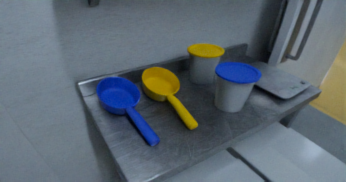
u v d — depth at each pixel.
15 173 0.750
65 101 0.689
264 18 0.981
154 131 0.511
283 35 0.817
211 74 0.774
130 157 0.442
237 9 0.849
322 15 0.915
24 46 0.516
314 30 0.956
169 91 0.653
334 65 2.910
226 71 0.542
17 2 0.444
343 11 1.086
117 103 0.586
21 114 0.627
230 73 0.533
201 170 0.848
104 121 0.537
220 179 0.786
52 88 0.635
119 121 0.539
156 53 0.770
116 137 0.491
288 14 0.761
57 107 0.686
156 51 0.765
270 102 0.629
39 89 0.613
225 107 0.602
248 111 0.588
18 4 0.448
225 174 0.742
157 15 0.675
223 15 0.829
